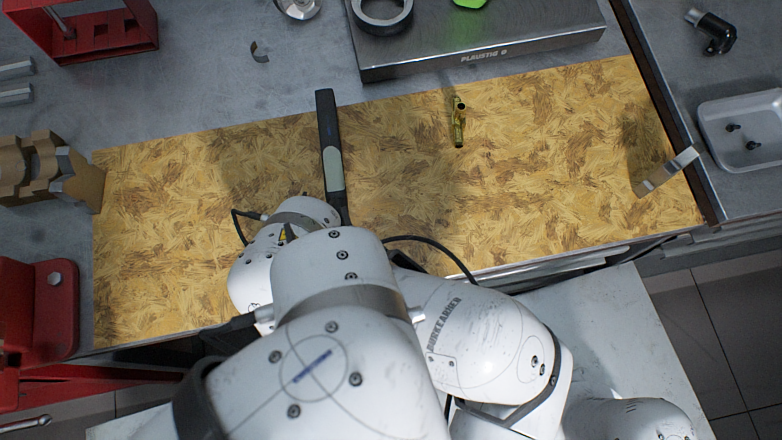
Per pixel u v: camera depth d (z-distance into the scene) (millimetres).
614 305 771
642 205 643
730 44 702
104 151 667
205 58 716
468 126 680
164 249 623
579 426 581
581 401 627
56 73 708
